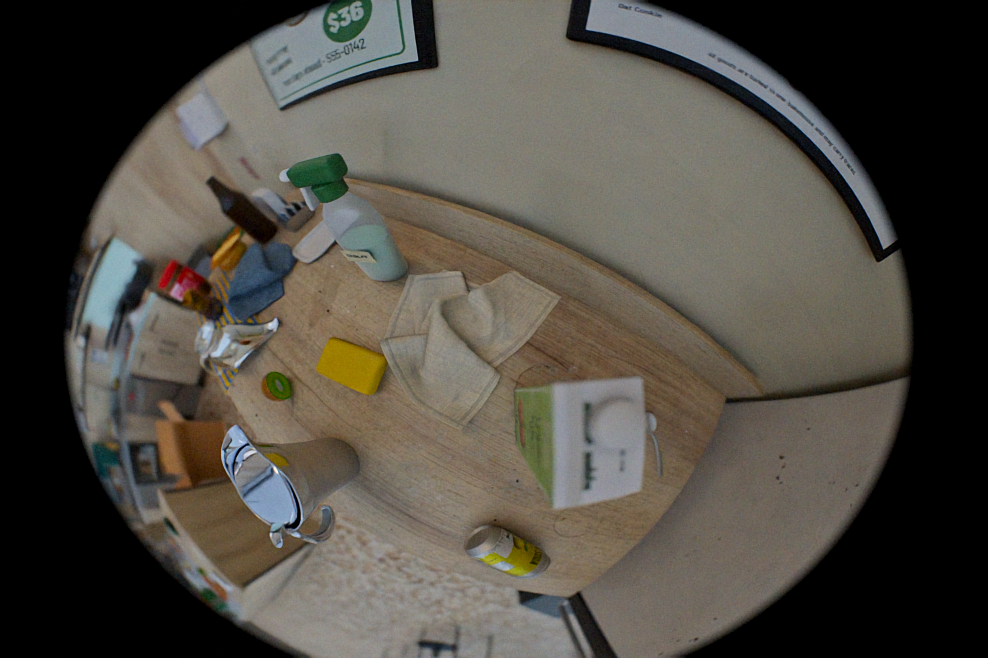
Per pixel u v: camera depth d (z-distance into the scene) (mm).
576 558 216
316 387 302
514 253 326
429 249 376
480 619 578
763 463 157
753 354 220
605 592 165
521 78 92
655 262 235
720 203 115
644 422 108
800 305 108
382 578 737
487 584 768
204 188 578
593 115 109
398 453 278
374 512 244
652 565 168
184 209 522
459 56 72
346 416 291
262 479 120
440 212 314
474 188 282
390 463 273
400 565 807
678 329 257
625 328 337
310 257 373
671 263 219
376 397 301
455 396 302
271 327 320
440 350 283
